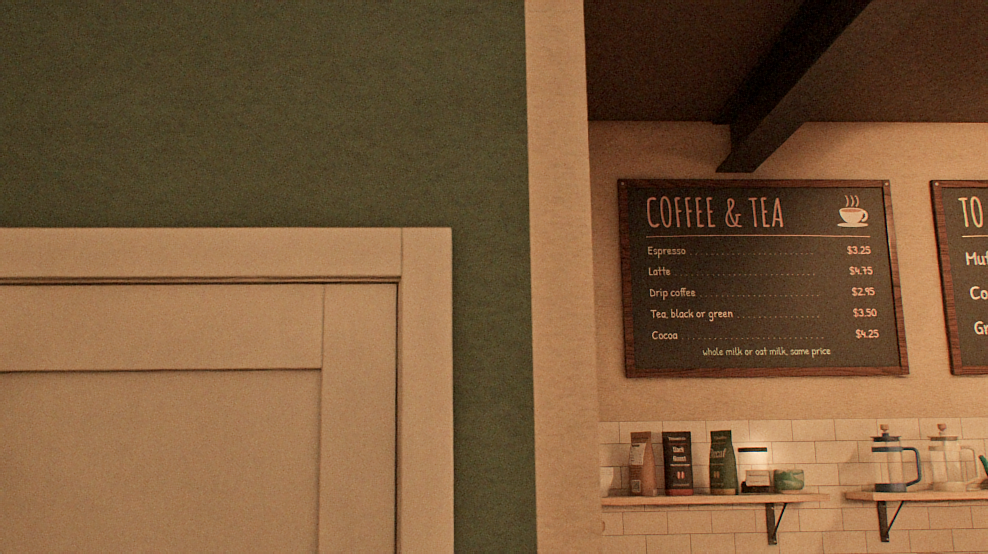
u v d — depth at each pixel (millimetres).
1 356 1458
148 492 1439
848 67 2579
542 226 1543
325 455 1453
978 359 3380
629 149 3486
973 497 3070
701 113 3444
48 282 1483
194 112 1552
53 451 1444
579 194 1558
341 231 1509
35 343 1465
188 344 1477
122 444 1451
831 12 2598
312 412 1476
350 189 1539
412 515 1425
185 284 1512
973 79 3176
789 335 3361
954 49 2944
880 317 3392
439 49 1597
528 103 1585
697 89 3225
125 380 1471
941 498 3064
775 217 3448
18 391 1459
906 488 3285
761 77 3101
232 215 1520
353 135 1558
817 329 3371
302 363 1480
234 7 1593
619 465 3250
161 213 1515
